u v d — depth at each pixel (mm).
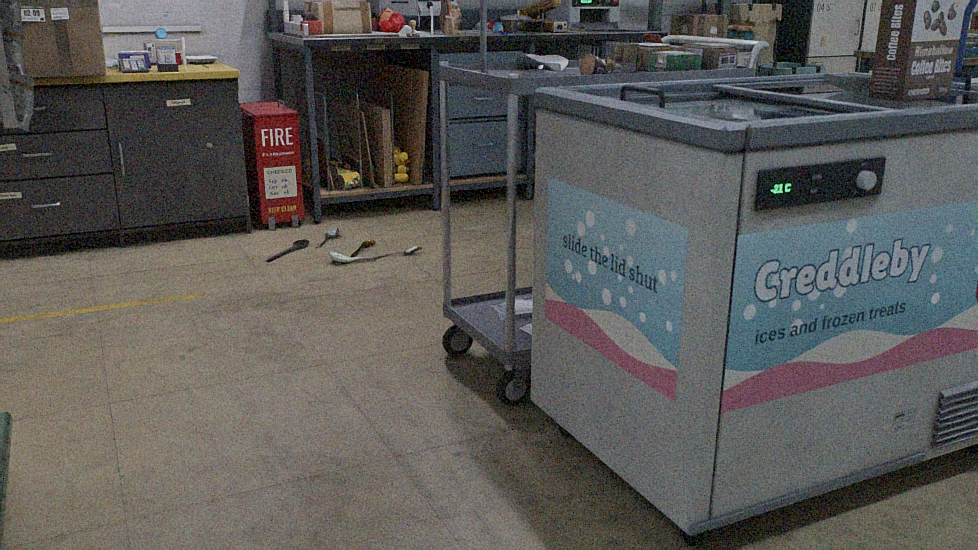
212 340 2749
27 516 1827
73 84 3477
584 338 1889
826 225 1560
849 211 1577
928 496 1913
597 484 1953
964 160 1678
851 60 5659
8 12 1737
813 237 1554
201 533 1771
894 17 1797
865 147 1548
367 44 3962
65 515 1831
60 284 3267
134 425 2210
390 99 4178
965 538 1766
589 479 1973
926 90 1857
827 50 5544
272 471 2001
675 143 1519
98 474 1986
